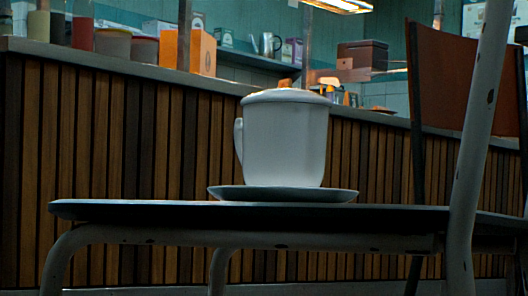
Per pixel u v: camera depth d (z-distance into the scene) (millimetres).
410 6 8353
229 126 3312
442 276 4449
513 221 1026
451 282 822
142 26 6559
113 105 2922
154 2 6752
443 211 824
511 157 4882
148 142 3038
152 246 3081
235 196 981
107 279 2949
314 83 4795
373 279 4054
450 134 4380
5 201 2658
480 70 809
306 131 983
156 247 3093
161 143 3080
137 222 955
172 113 3108
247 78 7524
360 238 851
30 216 2723
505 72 2139
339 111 3742
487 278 4807
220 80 3234
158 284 3130
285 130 980
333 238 861
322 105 992
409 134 4161
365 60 4651
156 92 3056
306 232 874
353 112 3811
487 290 4789
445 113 2030
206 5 7136
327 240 864
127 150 2976
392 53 8469
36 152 2724
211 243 916
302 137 982
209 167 3253
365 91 8642
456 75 2064
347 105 3956
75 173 2836
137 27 6650
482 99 808
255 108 992
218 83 3228
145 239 945
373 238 846
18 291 2711
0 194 2658
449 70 2048
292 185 989
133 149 2994
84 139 2848
